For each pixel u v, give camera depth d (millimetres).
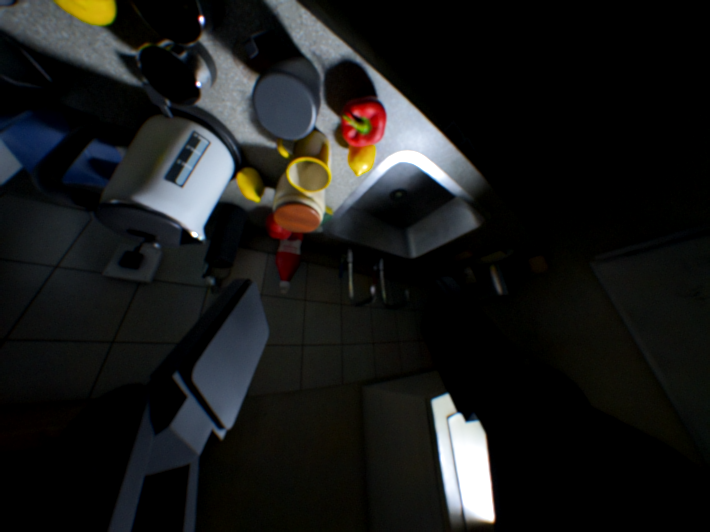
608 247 829
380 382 719
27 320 304
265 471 424
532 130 1222
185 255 509
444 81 985
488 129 1236
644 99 810
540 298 1007
